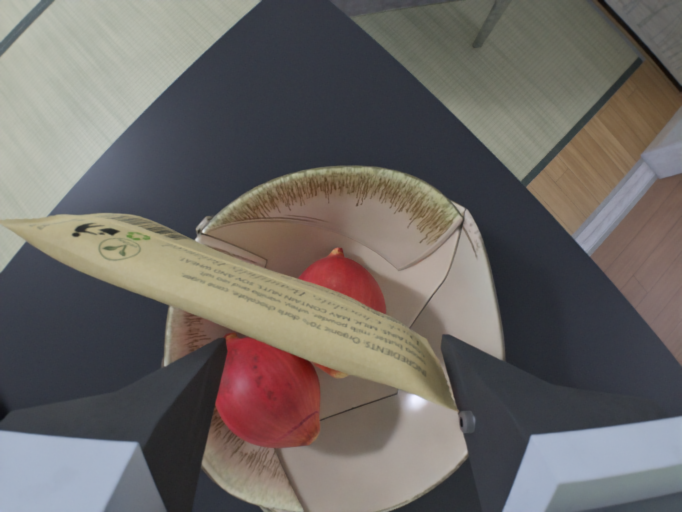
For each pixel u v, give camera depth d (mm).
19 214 1206
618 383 303
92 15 1219
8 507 52
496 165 306
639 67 1218
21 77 1215
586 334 304
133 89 1214
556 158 1211
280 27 308
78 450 65
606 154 1212
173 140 306
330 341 108
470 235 242
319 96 307
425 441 261
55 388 302
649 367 303
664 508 60
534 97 1214
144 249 120
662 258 1206
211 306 108
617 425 72
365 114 306
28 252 304
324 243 291
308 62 307
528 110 1214
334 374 232
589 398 81
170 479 80
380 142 306
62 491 57
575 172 1210
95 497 56
